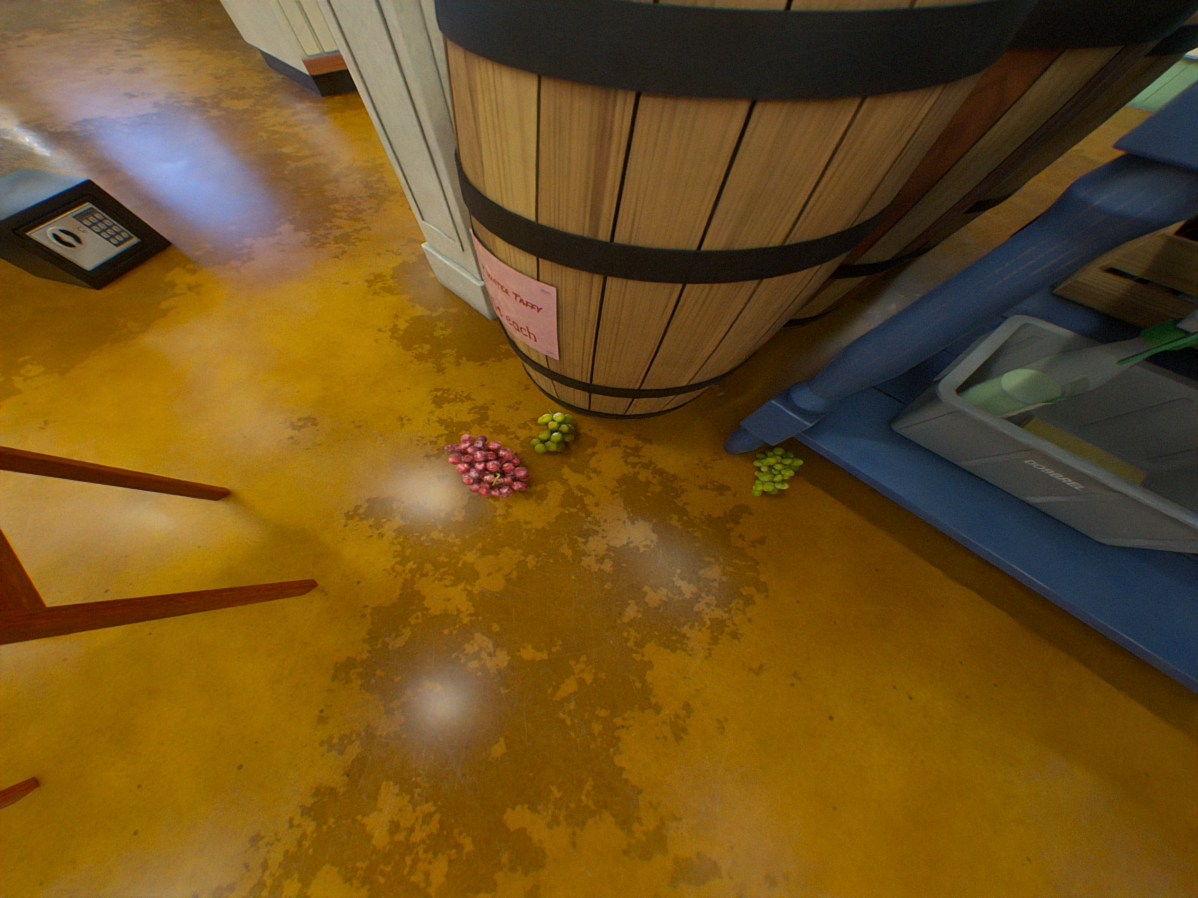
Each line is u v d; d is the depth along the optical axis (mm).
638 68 200
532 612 569
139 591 579
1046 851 442
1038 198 1202
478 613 567
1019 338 491
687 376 506
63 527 629
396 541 622
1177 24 372
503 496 626
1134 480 471
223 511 646
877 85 204
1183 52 570
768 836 446
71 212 845
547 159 262
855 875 430
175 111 1487
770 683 525
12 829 444
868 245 592
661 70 198
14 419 739
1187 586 418
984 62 223
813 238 301
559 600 578
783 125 217
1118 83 594
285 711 504
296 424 738
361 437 724
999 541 443
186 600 382
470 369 815
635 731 496
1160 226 202
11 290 934
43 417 742
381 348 844
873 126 228
